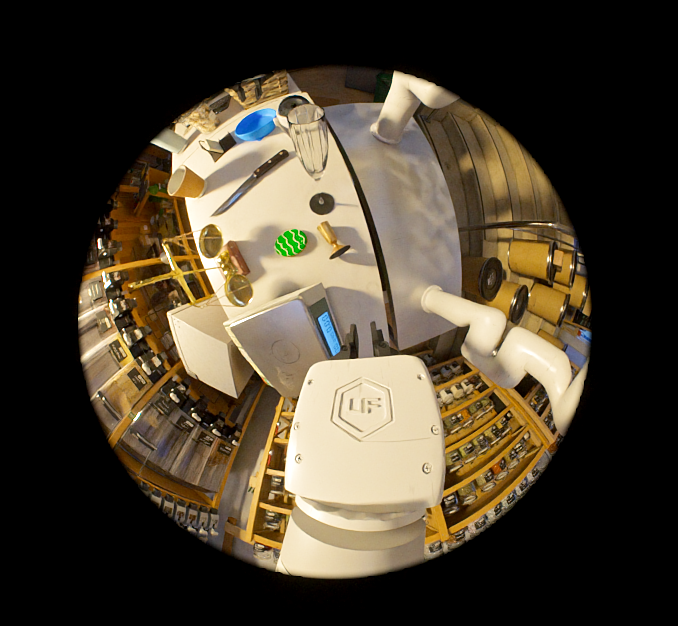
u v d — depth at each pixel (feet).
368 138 0.645
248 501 1.226
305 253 1.083
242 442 3.008
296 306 0.848
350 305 1.313
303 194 0.840
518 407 1.119
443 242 1.189
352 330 0.512
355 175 0.919
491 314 0.634
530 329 1.844
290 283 1.199
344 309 1.331
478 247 2.329
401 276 1.402
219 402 3.428
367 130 0.579
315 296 1.020
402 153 0.712
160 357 1.313
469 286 2.337
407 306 1.571
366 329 1.440
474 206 1.827
